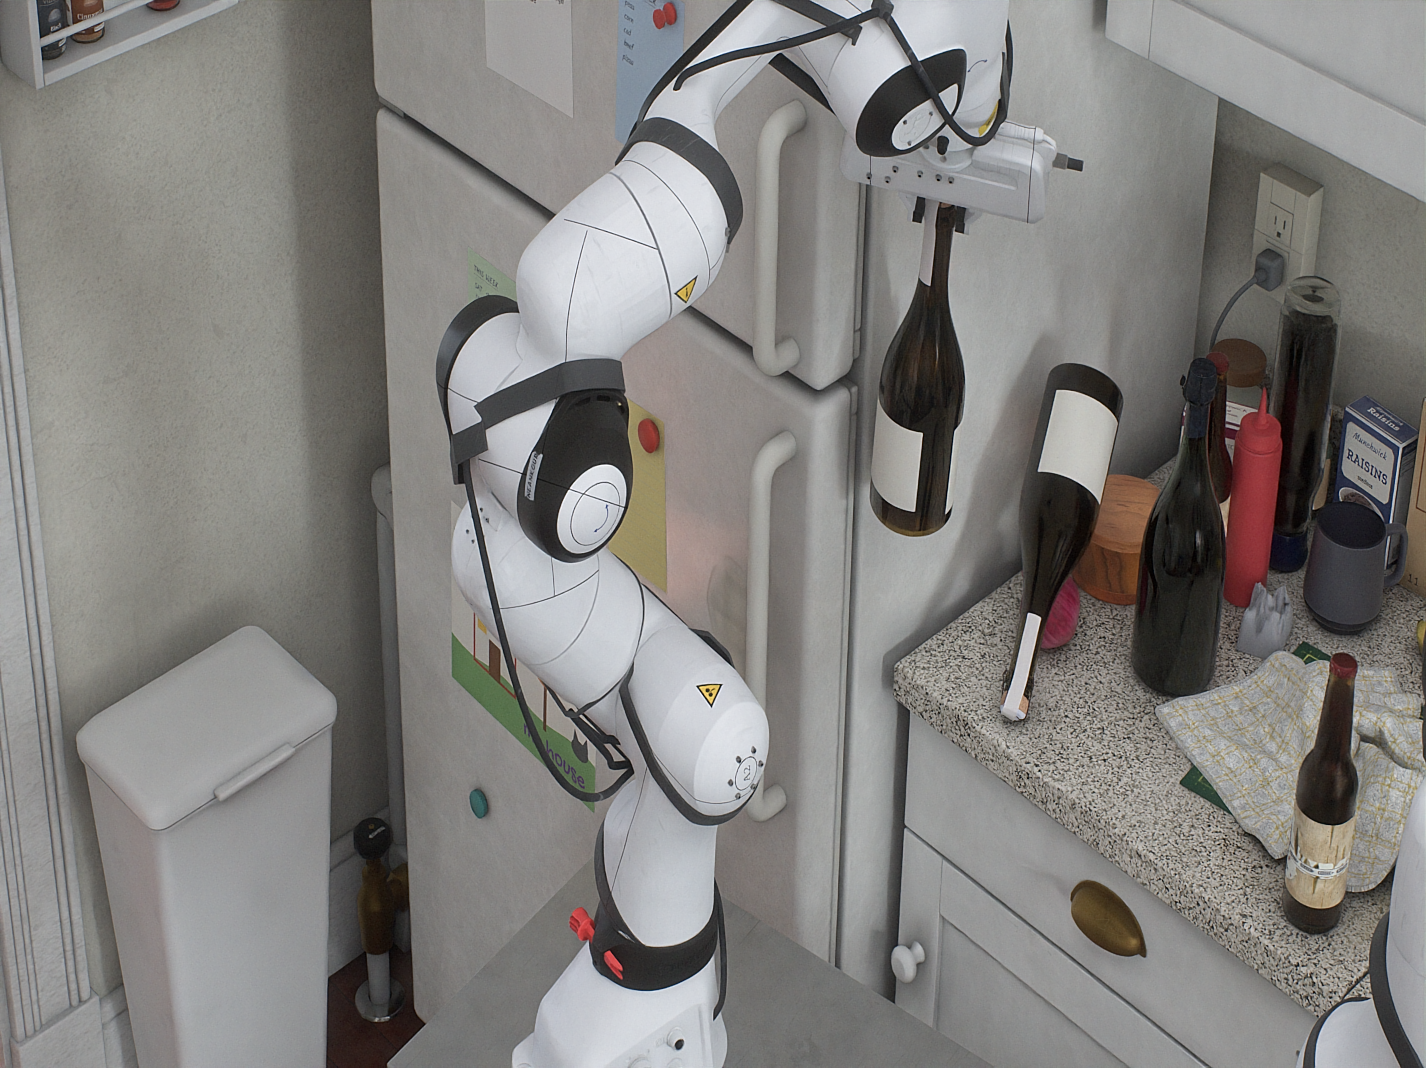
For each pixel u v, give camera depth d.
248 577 3.618
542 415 2.192
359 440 3.690
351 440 3.679
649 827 2.492
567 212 2.209
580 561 2.230
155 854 3.349
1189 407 2.763
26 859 3.463
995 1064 3.029
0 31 3.065
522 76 2.924
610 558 2.373
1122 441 3.158
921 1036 2.697
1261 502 2.934
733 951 2.783
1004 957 2.952
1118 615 2.978
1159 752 2.805
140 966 3.511
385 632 3.762
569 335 2.185
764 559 2.766
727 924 2.812
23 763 3.411
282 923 3.554
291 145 3.441
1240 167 3.153
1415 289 3.012
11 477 3.260
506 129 2.975
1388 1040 2.013
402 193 3.169
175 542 3.504
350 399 3.654
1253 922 2.617
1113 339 3.073
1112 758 2.796
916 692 2.891
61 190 3.202
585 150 2.876
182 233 3.356
